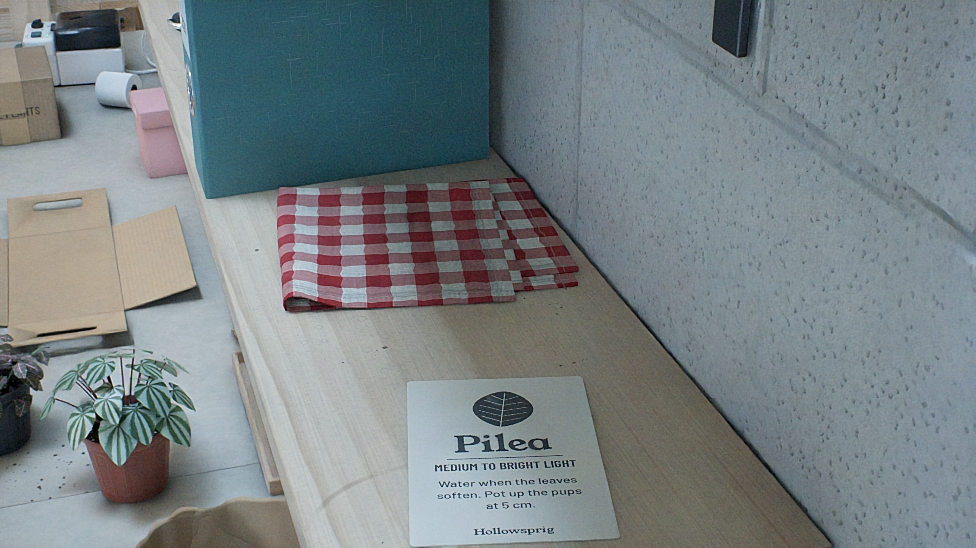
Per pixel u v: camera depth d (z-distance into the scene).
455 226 0.799
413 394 0.639
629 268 0.721
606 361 0.669
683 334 0.664
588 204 0.768
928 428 0.471
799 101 0.526
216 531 1.090
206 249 2.078
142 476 1.485
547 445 0.602
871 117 0.479
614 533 0.546
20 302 1.918
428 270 0.747
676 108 0.636
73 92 2.723
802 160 0.530
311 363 0.667
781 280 0.560
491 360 0.669
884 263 0.484
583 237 0.783
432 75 0.865
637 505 0.564
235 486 1.531
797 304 0.549
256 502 1.091
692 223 0.636
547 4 0.789
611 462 0.591
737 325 0.605
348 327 0.699
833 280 0.519
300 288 0.715
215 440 1.613
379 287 0.730
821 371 0.538
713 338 0.631
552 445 0.602
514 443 0.603
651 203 0.680
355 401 0.635
